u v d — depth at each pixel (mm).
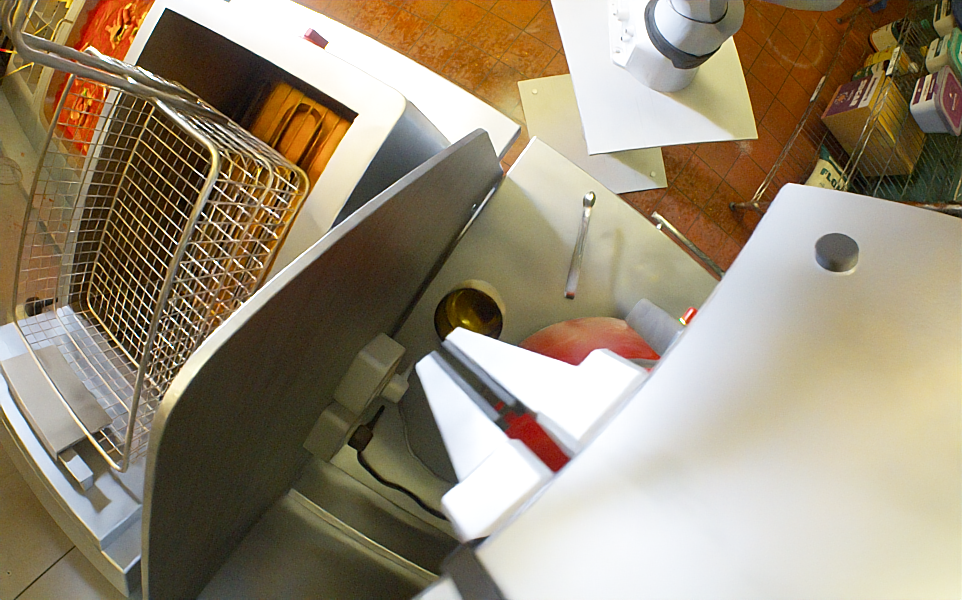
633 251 476
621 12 499
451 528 598
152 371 312
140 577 190
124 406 244
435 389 81
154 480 100
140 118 255
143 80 164
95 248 283
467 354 84
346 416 407
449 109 456
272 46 203
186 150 343
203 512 174
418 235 289
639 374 53
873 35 796
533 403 62
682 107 578
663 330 344
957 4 342
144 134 271
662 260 475
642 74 553
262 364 153
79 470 169
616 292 490
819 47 1025
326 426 396
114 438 226
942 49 445
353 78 205
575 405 55
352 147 215
